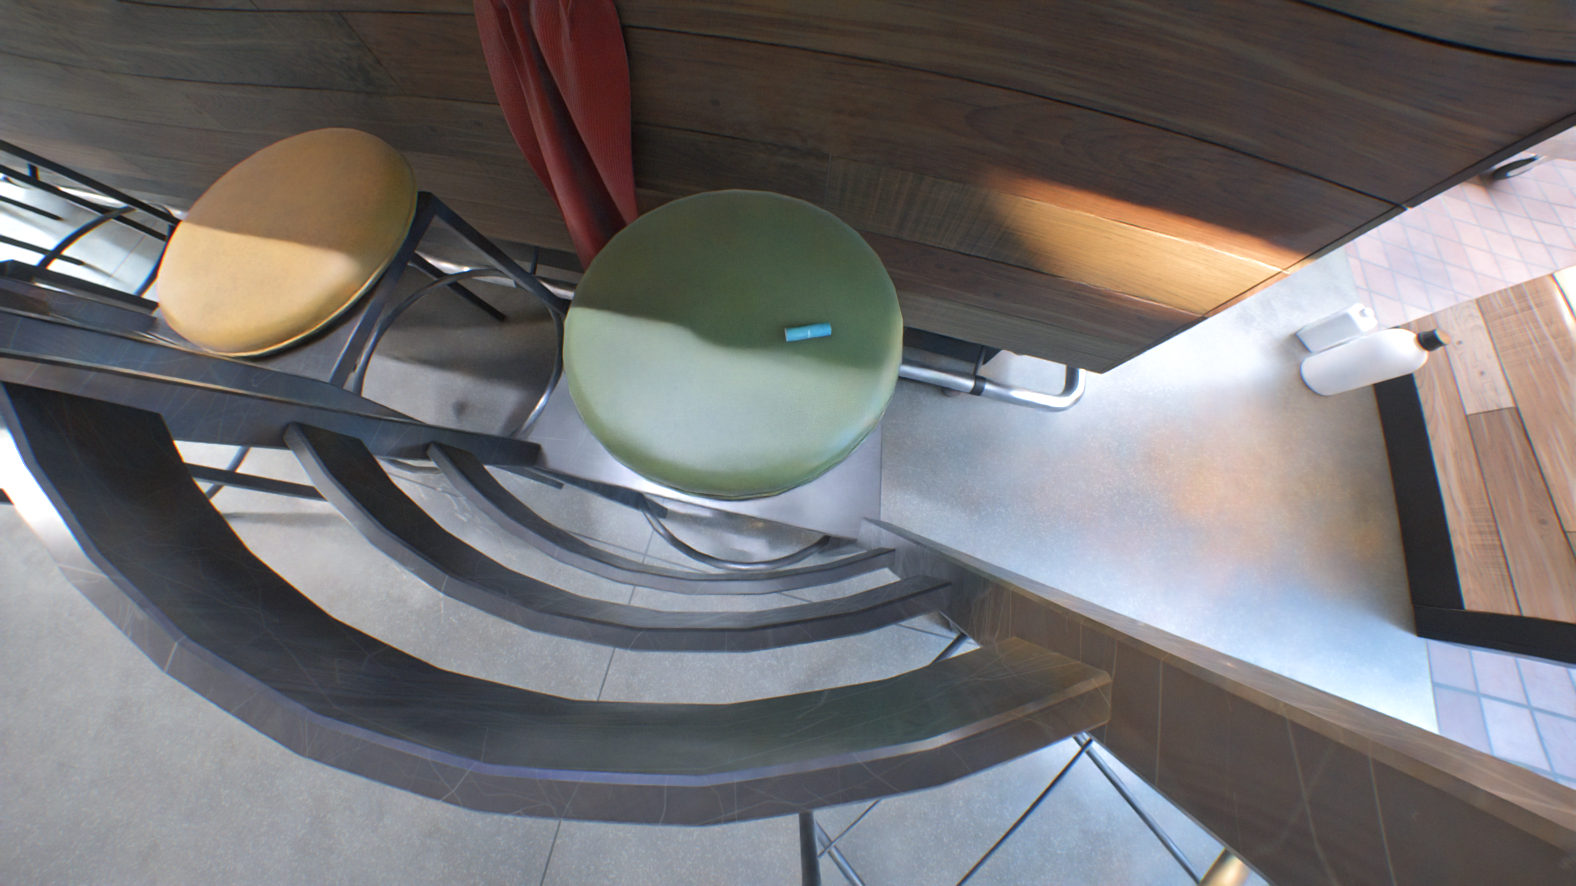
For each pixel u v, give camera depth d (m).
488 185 0.724
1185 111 0.346
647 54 0.433
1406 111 0.282
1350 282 1.259
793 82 0.429
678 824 0.083
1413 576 0.944
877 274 0.450
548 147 0.498
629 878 0.778
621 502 0.707
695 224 0.469
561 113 0.484
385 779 0.084
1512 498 0.804
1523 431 0.808
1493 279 1.284
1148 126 0.370
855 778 0.086
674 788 0.085
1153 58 0.317
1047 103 0.380
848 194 0.559
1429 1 0.228
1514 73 0.244
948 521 1.010
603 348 0.420
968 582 0.174
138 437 0.140
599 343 0.422
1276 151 0.348
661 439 0.391
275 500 1.010
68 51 0.582
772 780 0.086
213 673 0.089
